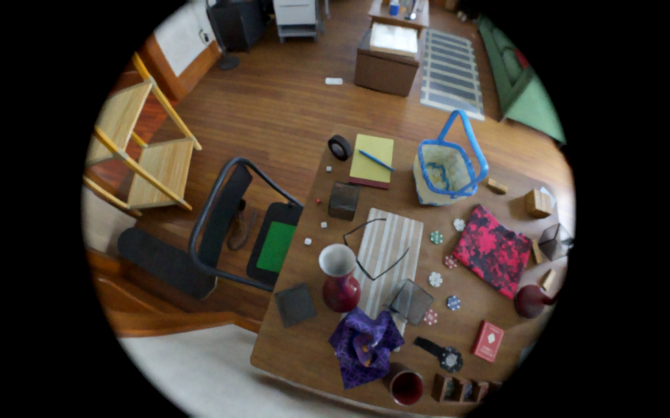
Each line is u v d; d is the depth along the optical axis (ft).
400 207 2.173
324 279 1.898
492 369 1.562
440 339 1.690
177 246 4.464
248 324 3.470
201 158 5.385
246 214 4.310
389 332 1.696
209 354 1.834
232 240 4.326
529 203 2.137
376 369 1.559
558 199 4.915
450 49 7.455
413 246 1.999
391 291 1.842
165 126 5.884
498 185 2.223
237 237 4.357
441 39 7.749
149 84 3.521
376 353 1.537
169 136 5.725
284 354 1.659
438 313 1.775
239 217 4.169
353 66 6.856
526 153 5.502
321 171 2.345
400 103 6.149
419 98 6.253
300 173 5.186
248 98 6.254
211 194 2.059
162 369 1.210
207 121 5.907
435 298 1.825
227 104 6.169
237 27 6.228
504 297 1.807
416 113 5.992
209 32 6.442
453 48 7.501
